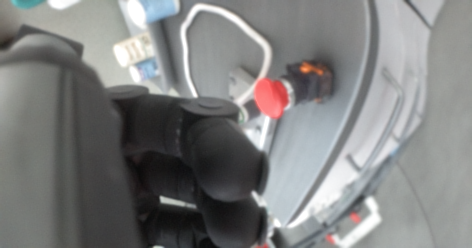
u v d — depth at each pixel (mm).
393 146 339
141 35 507
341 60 136
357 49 107
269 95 174
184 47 415
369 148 274
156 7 334
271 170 371
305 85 169
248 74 292
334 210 806
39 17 532
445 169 228
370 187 792
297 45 180
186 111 93
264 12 191
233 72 301
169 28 436
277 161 341
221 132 77
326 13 113
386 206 781
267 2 175
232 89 326
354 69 126
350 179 369
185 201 129
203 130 85
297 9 144
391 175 685
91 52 669
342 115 174
